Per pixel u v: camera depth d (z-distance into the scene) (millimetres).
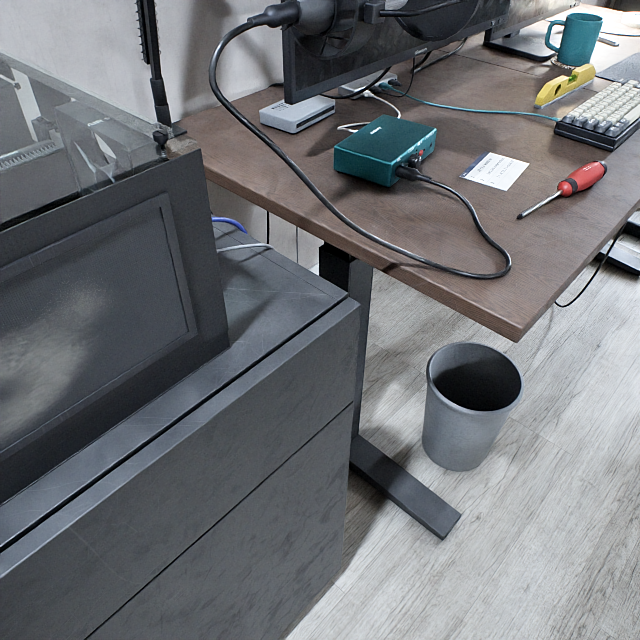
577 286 1781
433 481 1254
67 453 425
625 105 944
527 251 671
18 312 333
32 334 348
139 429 450
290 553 783
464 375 1286
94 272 362
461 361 1259
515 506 1206
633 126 904
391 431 1358
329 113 970
